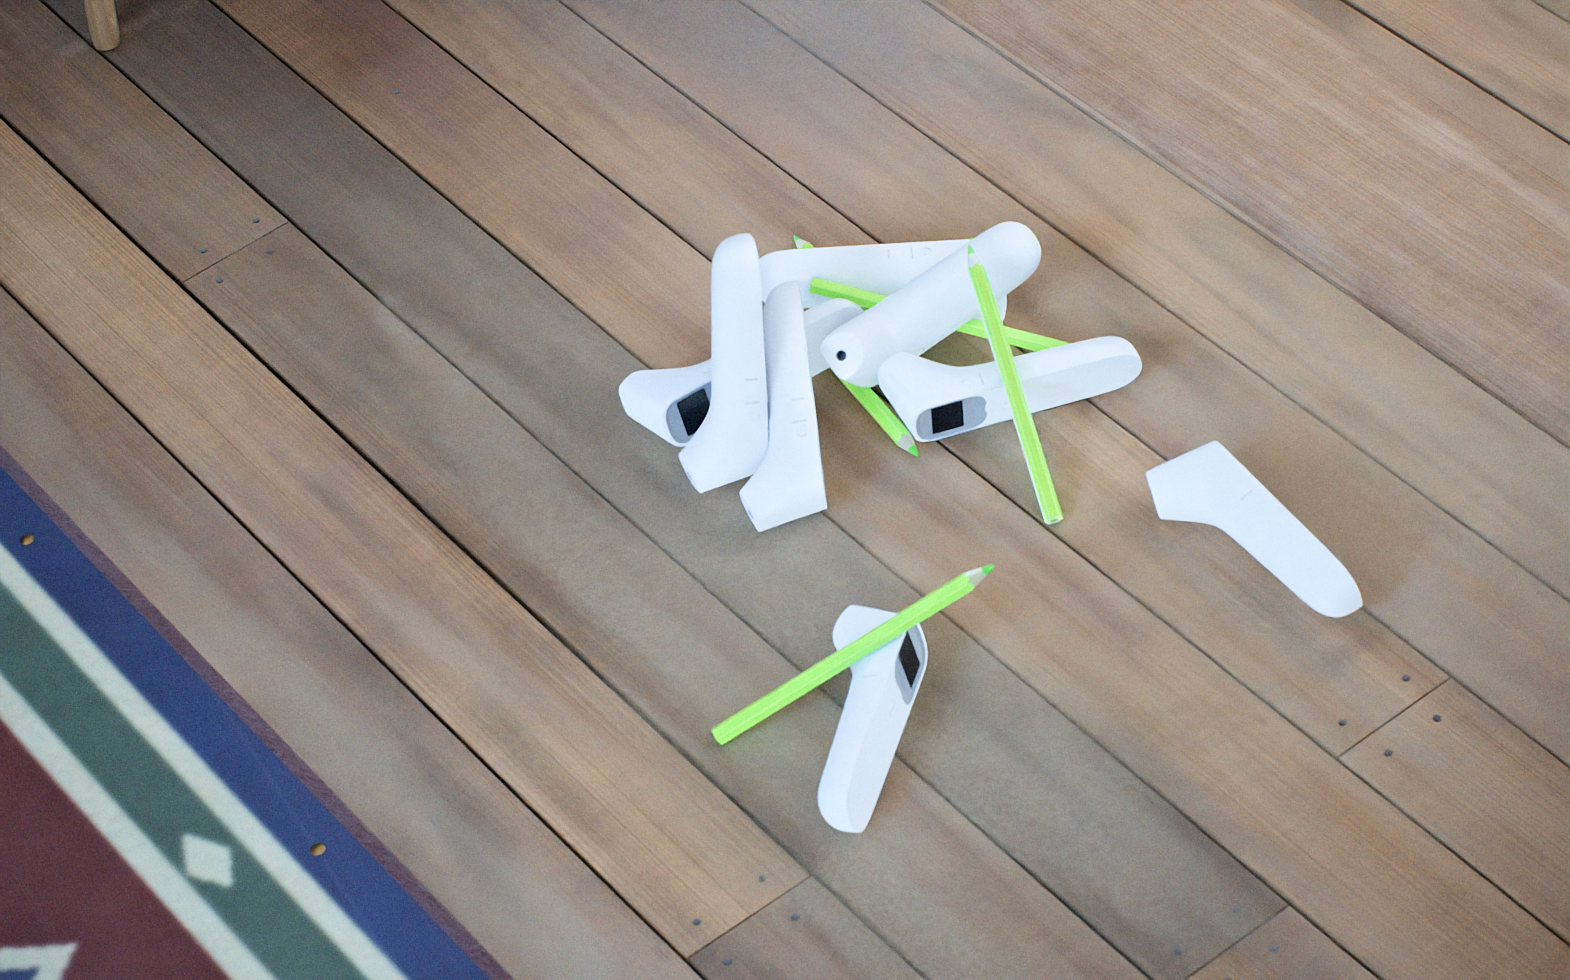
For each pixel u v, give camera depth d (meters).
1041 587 2.215
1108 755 2.122
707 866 2.105
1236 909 2.037
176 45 2.671
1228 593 2.193
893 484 2.287
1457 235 2.364
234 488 2.358
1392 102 2.458
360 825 2.156
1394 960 2.001
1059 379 2.291
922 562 2.241
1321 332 2.329
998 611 2.207
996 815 2.103
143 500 2.361
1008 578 2.223
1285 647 2.160
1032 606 2.206
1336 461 2.253
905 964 2.041
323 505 2.337
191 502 2.354
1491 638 2.144
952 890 2.071
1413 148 2.424
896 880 2.081
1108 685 2.157
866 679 2.134
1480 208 2.378
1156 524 2.237
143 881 2.142
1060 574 2.220
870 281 2.358
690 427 2.326
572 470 2.335
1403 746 2.099
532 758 2.175
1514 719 2.102
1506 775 2.076
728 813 2.129
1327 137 2.442
